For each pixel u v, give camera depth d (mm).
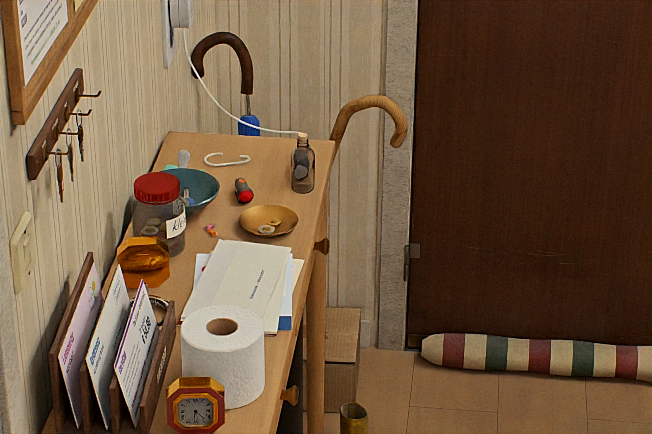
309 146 2793
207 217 2637
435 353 3656
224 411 2132
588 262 3590
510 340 3662
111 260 2561
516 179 3506
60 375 2112
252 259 2500
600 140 3438
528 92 3400
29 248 2049
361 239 3623
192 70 3147
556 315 3668
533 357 3633
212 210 2656
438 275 3649
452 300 3678
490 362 3641
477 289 3656
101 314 2175
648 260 3571
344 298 3706
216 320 2209
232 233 2594
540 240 3575
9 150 1969
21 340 2073
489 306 3675
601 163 3464
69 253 2292
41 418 2195
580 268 3600
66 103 2177
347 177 3548
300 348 3300
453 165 3505
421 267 3643
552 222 3549
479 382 3643
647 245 3552
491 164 3494
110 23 2456
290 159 2809
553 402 3581
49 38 2074
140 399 2185
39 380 2173
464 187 3529
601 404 3576
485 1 3309
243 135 3197
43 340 2181
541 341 3661
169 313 2287
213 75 3418
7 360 1973
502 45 3354
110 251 2550
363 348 3754
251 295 2413
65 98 2176
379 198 3566
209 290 2421
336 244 3637
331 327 3578
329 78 3434
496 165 3494
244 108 3491
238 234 2591
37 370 2160
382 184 3535
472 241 3595
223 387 2138
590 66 3356
